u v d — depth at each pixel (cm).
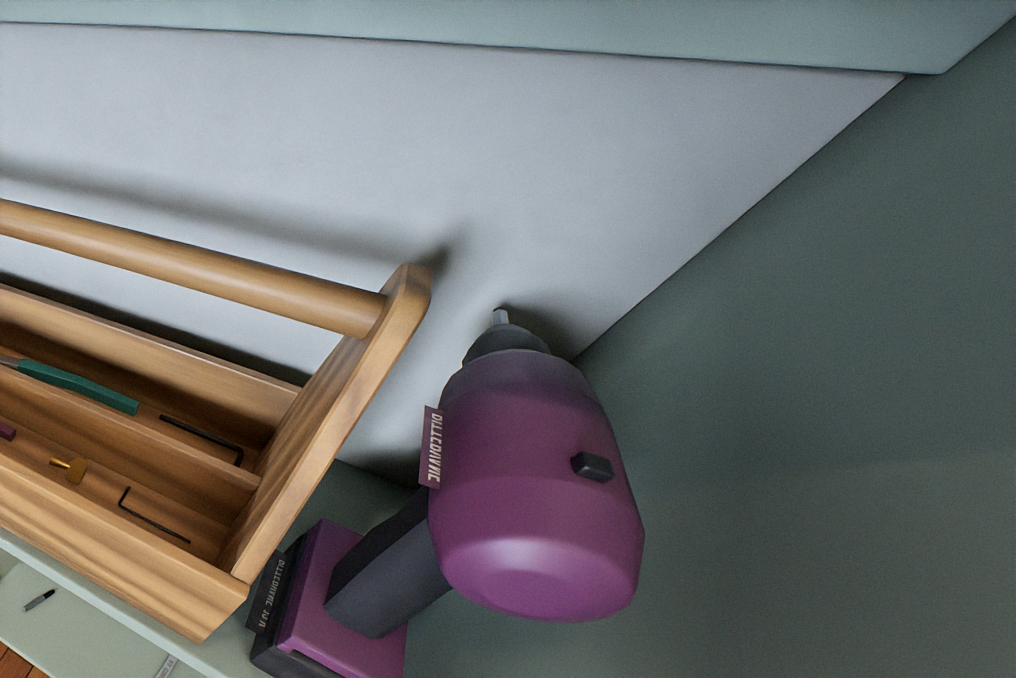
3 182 42.1
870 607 10.9
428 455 18.1
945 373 11.5
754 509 14.2
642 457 19.0
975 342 11.3
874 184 15.2
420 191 25.8
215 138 30.1
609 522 13.1
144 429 33.5
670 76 18.7
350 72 24.4
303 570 27.5
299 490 21.2
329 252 30.5
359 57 23.8
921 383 11.9
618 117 20.1
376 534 23.0
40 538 33.1
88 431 36.9
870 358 13.2
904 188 14.3
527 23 19.0
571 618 13.9
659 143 19.9
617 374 22.5
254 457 39.0
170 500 36.2
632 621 16.2
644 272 22.6
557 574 13.2
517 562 13.8
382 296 19.4
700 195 20.1
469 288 27.2
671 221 21.1
